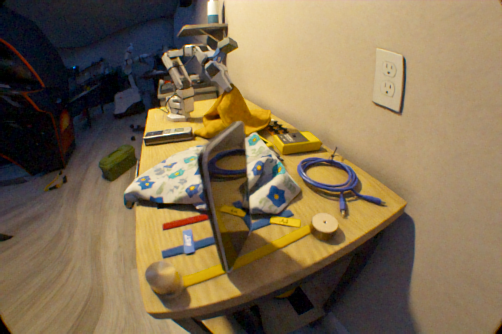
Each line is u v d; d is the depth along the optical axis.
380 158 0.394
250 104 0.881
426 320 0.261
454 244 0.209
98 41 4.024
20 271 0.757
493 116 0.160
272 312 0.592
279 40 0.633
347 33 0.380
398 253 0.362
